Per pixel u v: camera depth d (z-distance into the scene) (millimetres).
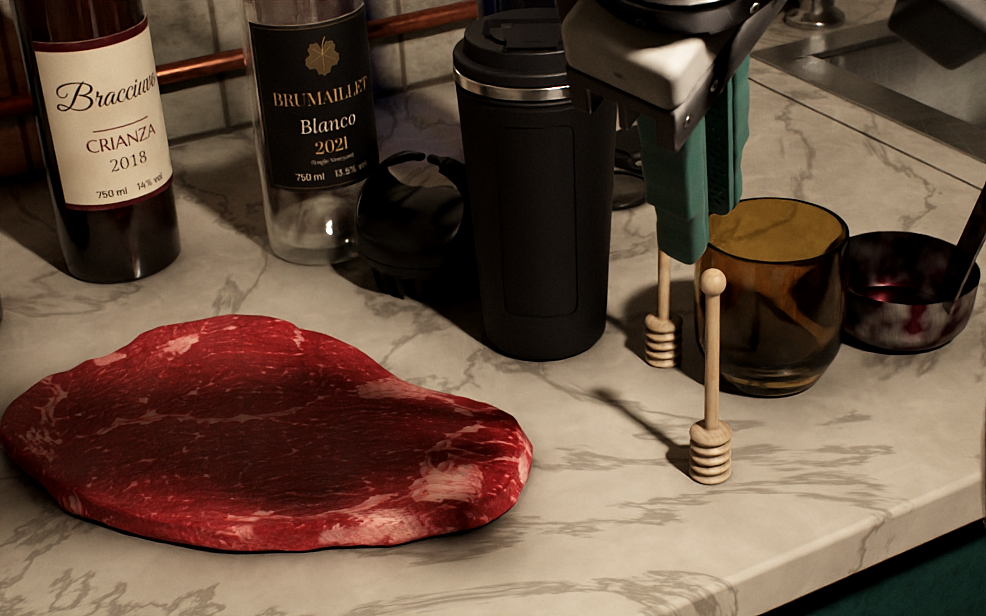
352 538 675
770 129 1090
